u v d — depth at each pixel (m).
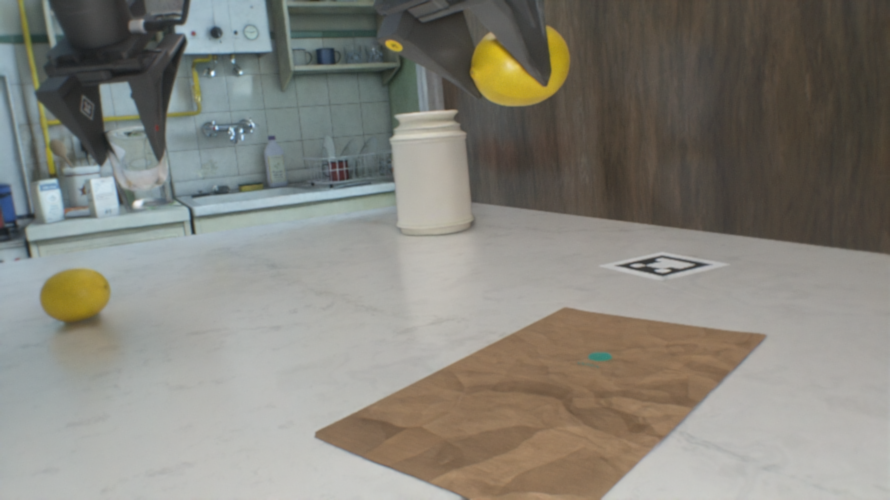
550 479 0.310
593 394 0.399
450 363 0.473
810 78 0.716
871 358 0.421
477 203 1.357
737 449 0.326
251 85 2.925
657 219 0.940
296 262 0.892
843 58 0.683
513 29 0.368
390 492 0.313
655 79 0.902
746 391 0.389
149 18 0.599
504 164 1.253
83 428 0.414
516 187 1.230
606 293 0.619
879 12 0.646
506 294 0.645
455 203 1.016
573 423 0.364
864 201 0.687
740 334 0.479
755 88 0.775
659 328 0.507
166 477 0.345
